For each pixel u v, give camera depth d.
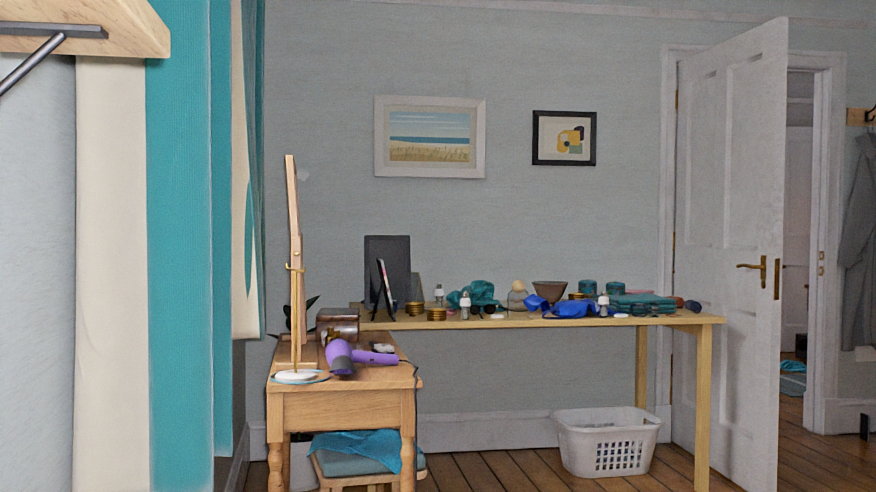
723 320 3.183
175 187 0.954
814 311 4.176
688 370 3.835
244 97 2.261
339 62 3.635
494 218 3.795
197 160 0.968
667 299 3.276
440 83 3.722
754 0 3.985
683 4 3.919
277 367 2.151
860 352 4.164
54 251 0.910
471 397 3.812
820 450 3.865
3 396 0.759
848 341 4.097
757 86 3.210
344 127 3.651
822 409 4.134
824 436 4.116
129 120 0.943
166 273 0.952
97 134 0.908
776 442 3.105
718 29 3.957
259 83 2.293
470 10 3.732
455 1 3.703
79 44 0.591
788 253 6.661
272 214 3.611
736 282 3.346
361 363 2.276
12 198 0.782
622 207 3.907
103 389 0.916
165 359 0.956
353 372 2.031
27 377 0.824
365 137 3.670
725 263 3.441
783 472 3.525
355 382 2.018
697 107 3.744
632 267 3.929
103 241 0.913
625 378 3.947
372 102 3.669
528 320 3.042
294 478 3.235
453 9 3.718
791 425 4.332
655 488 3.305
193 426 0.972
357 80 3.653
